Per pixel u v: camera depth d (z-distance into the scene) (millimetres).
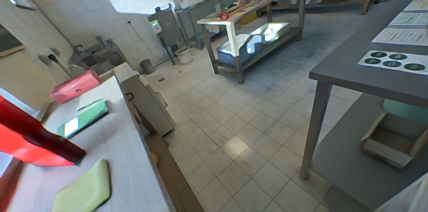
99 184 379
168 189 1042
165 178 1111
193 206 917
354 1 2613
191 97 2252
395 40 541
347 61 537
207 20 1918
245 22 4108
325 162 929
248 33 3538
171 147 1645
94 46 2868
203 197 1174
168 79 2954
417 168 786
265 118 1564
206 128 1702
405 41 522
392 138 915
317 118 666
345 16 2735
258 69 2283
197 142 1591
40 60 1293
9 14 1338
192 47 3985
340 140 998
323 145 1006
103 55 2069
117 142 498
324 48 2184
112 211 328
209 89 2270
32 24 1678
